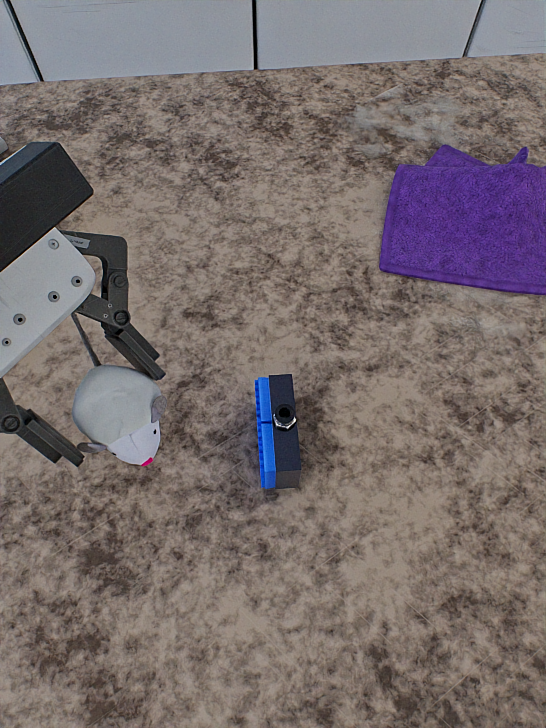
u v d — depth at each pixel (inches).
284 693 12.64
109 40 59.85
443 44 63.67
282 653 13.04
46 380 16.64
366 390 16.43
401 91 23.36
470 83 23.61
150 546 14.25
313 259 18.90
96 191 20.54
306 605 13.55
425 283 18.38
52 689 12.70
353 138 21.92
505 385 16.50
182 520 14.58
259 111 22.76
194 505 14.77
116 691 12.67
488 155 21.40
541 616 13.41
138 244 19.26
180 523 14.54
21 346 10.41
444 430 15.80
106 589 13.75
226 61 63.24
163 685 12.73
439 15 60.51
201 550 14.20
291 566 14.00
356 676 12.80
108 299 11.75
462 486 14.99
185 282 18.44
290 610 13.50
